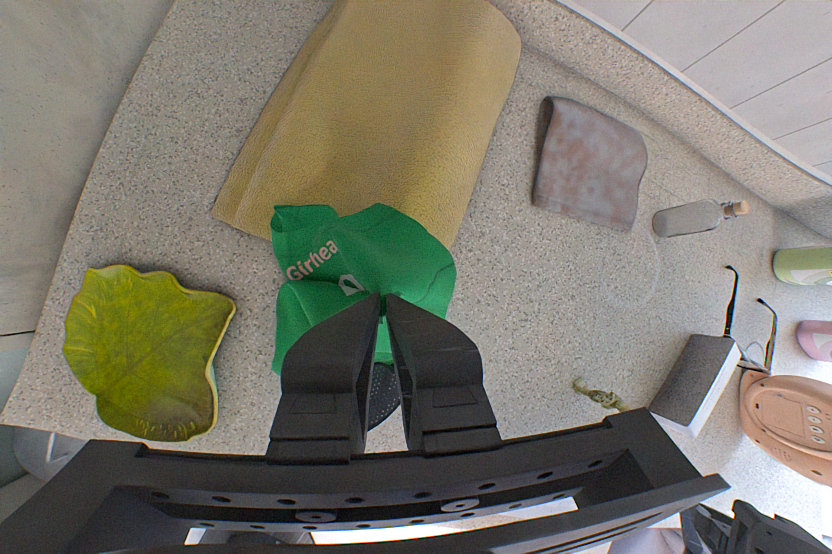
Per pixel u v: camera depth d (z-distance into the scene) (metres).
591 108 0.302
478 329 0.276
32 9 0.164
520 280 0.286
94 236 0.215
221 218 0.223
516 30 0.284
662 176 0.330
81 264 0.212
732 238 0.356
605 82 0.308
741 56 0.225
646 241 0.319
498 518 0.274
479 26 0.237
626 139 0.297
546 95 0.301
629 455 0.056
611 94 0.320
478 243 0.279
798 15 0.194
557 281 0.294
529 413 0.283
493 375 0.278
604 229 0.307
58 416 0.202
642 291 0.316
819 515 0.379
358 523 0.062
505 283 0.283
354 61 0.241
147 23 0.229
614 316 0.306
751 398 0.331
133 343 0.212
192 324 0.223
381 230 0.215
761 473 0.360
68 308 0.208
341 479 0.051
